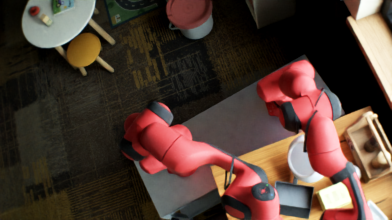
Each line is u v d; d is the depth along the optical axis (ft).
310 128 4.060
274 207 3.652
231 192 3.840
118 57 9.748
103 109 9.398
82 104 9.563
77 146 9.251
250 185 3.904
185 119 8.896
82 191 8.884
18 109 9.943
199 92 9.021
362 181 5.451
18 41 10.649
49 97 9.836
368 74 5.979
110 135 9.157
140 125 4.260
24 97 10.013
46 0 8.814
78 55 8.911
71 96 9.700
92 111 9.445
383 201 5.302
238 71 8.981
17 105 9.988
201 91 9.019
